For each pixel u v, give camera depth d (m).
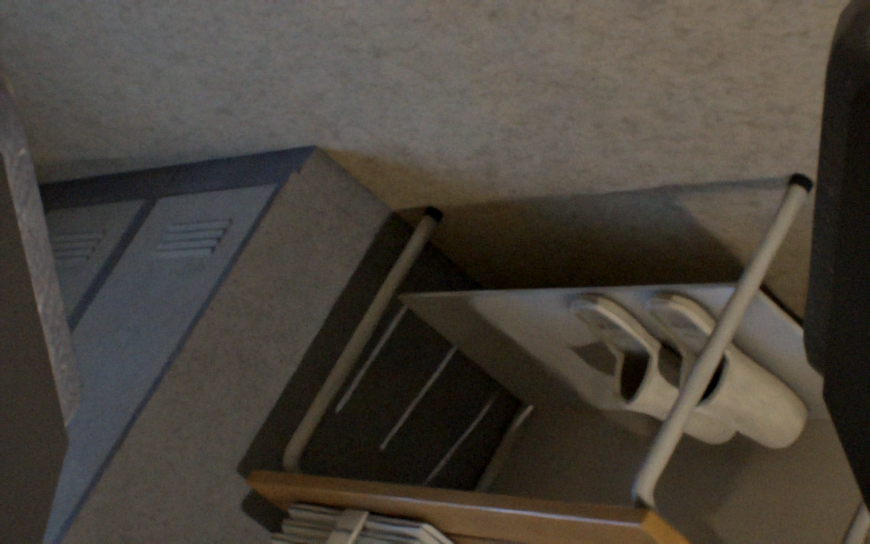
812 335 0.103
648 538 2.229
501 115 2.649
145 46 3.020
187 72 3.025
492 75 2.569
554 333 2.780
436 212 2.996
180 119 3.191
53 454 0.100
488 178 2.826
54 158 3.628
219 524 2.913
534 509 2.363
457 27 2.509
